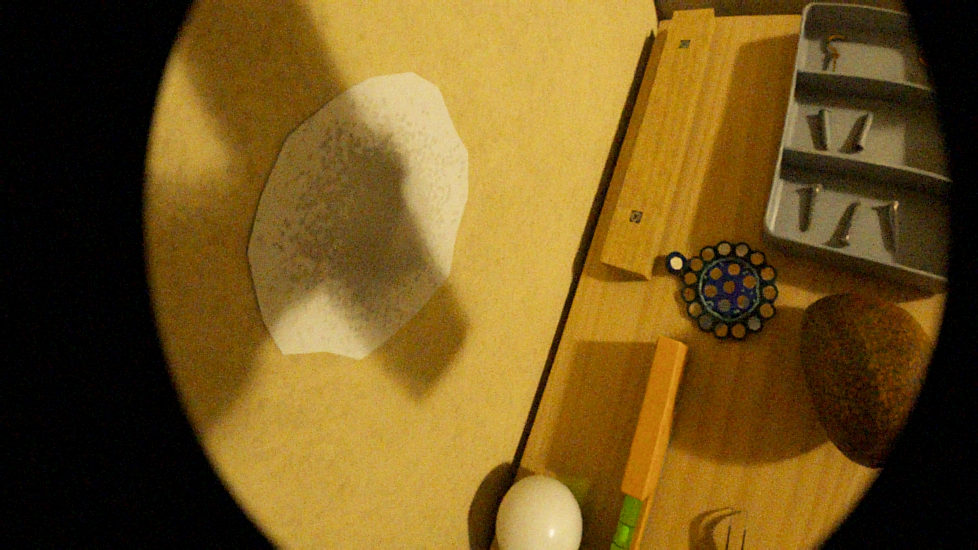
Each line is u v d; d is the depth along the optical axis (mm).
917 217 198
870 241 210
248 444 122
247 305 119
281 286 128
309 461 146
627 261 275
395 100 155
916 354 131
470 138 197
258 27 108
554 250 288
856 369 145
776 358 220
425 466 207
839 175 233
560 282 305
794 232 237
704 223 275
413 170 168
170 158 93
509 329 256
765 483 198
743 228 259
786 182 250
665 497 223
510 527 208
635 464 205
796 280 230
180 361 100
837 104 248
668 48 326
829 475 182
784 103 274
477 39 189
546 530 203
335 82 134
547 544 200
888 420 128
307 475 145
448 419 218
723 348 239
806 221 235
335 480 158
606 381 270
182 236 99
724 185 277
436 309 197
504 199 228
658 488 227
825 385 159
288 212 126
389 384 178
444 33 171
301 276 134
